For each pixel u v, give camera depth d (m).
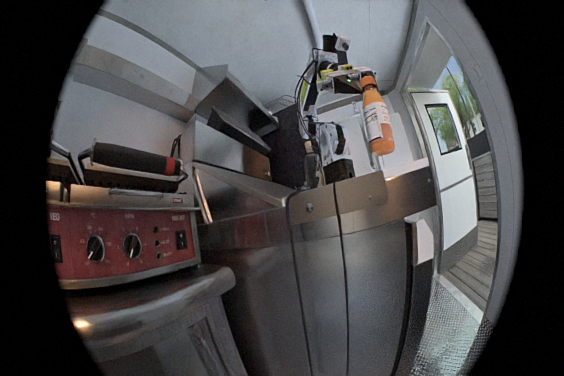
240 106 0.825
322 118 1.666
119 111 0.278
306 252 0.232
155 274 0.155
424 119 0.946
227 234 0.303
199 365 0.139
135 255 0.126
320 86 0.292
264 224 0.264
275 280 0.253
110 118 0.237
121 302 0.067
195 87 0.694
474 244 0.544
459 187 0.742
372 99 0.222
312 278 0.225
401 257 0.166
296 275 0.199
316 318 0.215
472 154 0.843
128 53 0.237
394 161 1.197
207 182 0.367
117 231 0.109
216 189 0.348
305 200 0.232
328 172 0.421
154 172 0.167
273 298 0.253
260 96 1.322
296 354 0.222
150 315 0.091
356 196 0.199
